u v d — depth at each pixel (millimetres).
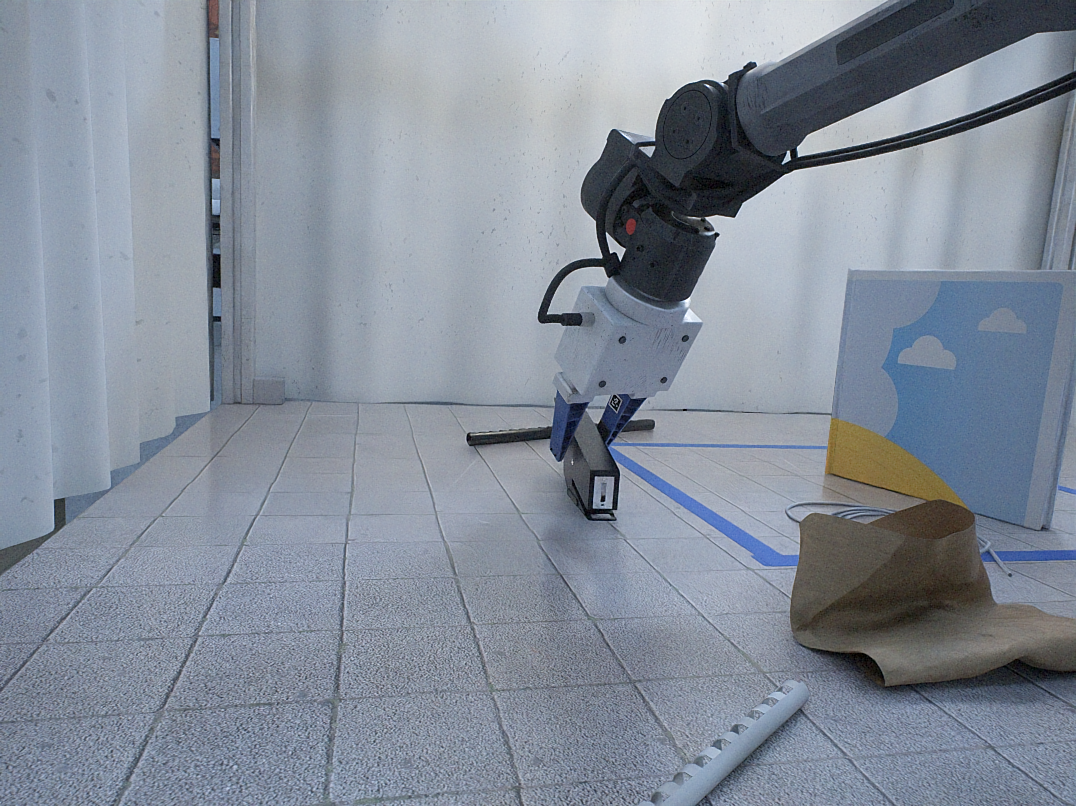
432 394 1166
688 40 1142
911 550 380
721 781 272
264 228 1070
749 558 518
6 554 2548
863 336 765
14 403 453
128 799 246
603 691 330
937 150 1276
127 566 440
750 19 1175
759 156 476
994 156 1305
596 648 370
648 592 446
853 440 778
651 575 474
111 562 444
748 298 1238
